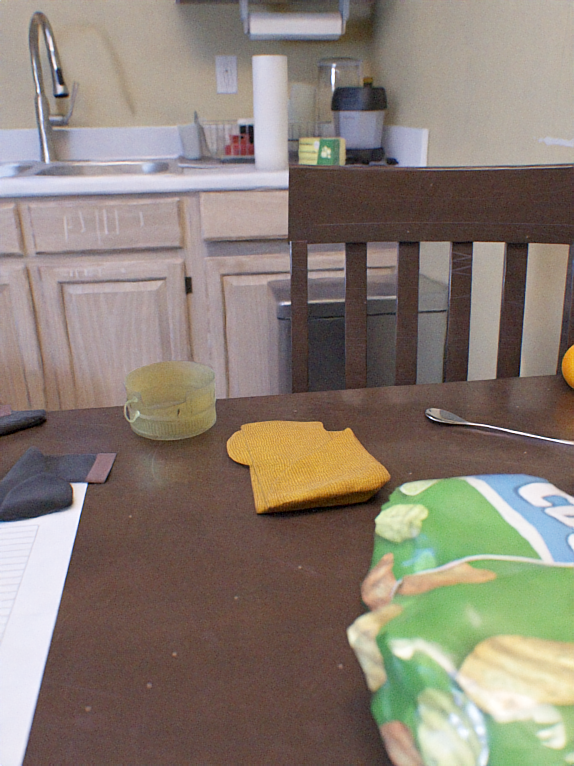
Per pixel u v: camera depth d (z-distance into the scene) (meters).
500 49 1.344
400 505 0.456
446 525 0.422
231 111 2.235
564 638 0.317
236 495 0.592
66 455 0.658
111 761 0.354
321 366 1.618
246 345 1.893
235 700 0.389
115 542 0.531
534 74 1.224
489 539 0.403
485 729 0.284
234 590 0.477
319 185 0.946
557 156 1.168
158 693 0.394
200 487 0.605
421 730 0.301
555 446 0.669
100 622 0.449
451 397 0.782
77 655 0.422
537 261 1.259
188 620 0.450
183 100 2.200
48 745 0.363
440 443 0.677
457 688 0.301
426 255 1.838
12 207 1.662
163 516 0.563
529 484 0.452
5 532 0.544
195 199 1.739
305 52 2.200
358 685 0.398
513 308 0.960
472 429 0.705
